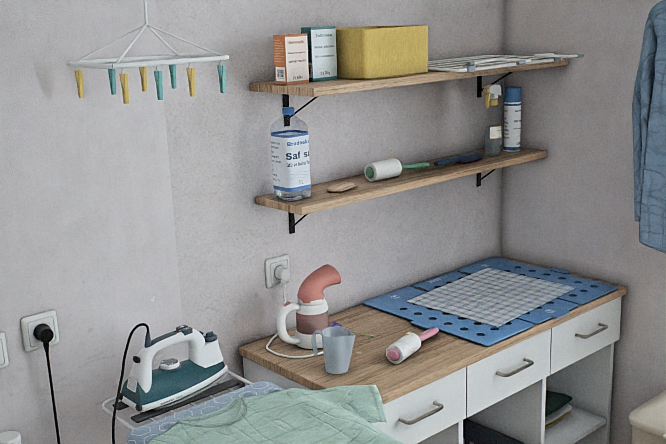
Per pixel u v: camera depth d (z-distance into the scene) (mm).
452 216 2926
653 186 2428
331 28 2238
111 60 1944
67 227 2003
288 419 1926
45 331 1965
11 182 1898
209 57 1871
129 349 2169
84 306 2066
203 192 2238
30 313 1978
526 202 3013
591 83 2730
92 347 2098
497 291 2722
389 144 2666
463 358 2249
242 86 2265
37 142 1922
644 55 2373
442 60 2743
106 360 2130
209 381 2118
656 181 2419
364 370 2197
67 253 2014
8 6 1831
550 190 2927
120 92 2036
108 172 2050
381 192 2393
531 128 2937
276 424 1905
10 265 1928
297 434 1858
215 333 2340
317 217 2517
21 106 1885
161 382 2025
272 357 2299
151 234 2156
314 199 2290
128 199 2097
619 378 2862
